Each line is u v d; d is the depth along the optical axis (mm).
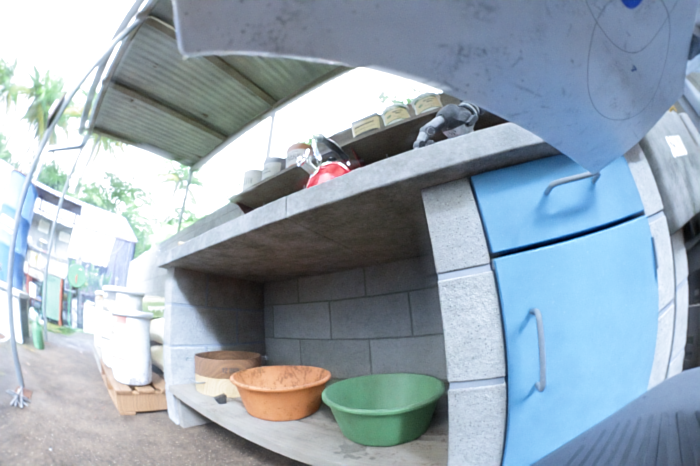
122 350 739
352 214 540
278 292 1357
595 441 68
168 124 2052
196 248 732
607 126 89
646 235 171
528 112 102
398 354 931
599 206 249
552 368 237
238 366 777
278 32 67
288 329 1251
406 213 552
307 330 1188
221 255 792
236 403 659
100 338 1244
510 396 259
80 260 2622
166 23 937
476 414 282
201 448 541
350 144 1035
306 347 1163
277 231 609
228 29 61
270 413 541
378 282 1070
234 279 1213
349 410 407
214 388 710
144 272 2896
